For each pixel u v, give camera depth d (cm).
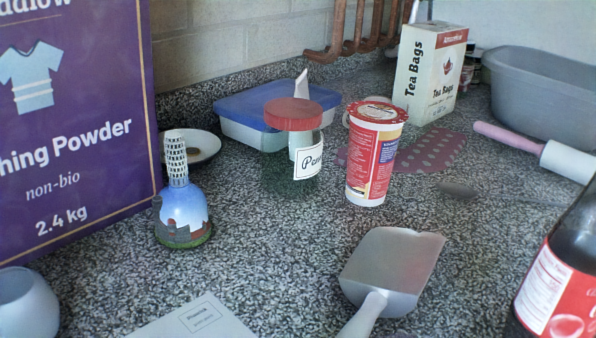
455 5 100.4
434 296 39.6
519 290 26.8
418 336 35.4
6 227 36.9
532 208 53.7
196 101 66.5
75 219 42.5
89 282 38.4
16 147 35.3
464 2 98.7
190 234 43.1
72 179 40.8
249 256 43.4
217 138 60.7
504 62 84.9
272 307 37.6
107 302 36.6
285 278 40.9
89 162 41.6
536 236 48.3
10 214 36.9
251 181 55.9
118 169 44.5
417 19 108.1
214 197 52.2
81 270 39.7
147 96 44.1
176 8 59.1
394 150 49.3
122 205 46.5
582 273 22.1
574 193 57.6
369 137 47.5
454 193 55.5
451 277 41.9
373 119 47.0
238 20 69.2
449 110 81.6
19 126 34.9
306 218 49.6
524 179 60.4
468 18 99.5
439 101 76.6
